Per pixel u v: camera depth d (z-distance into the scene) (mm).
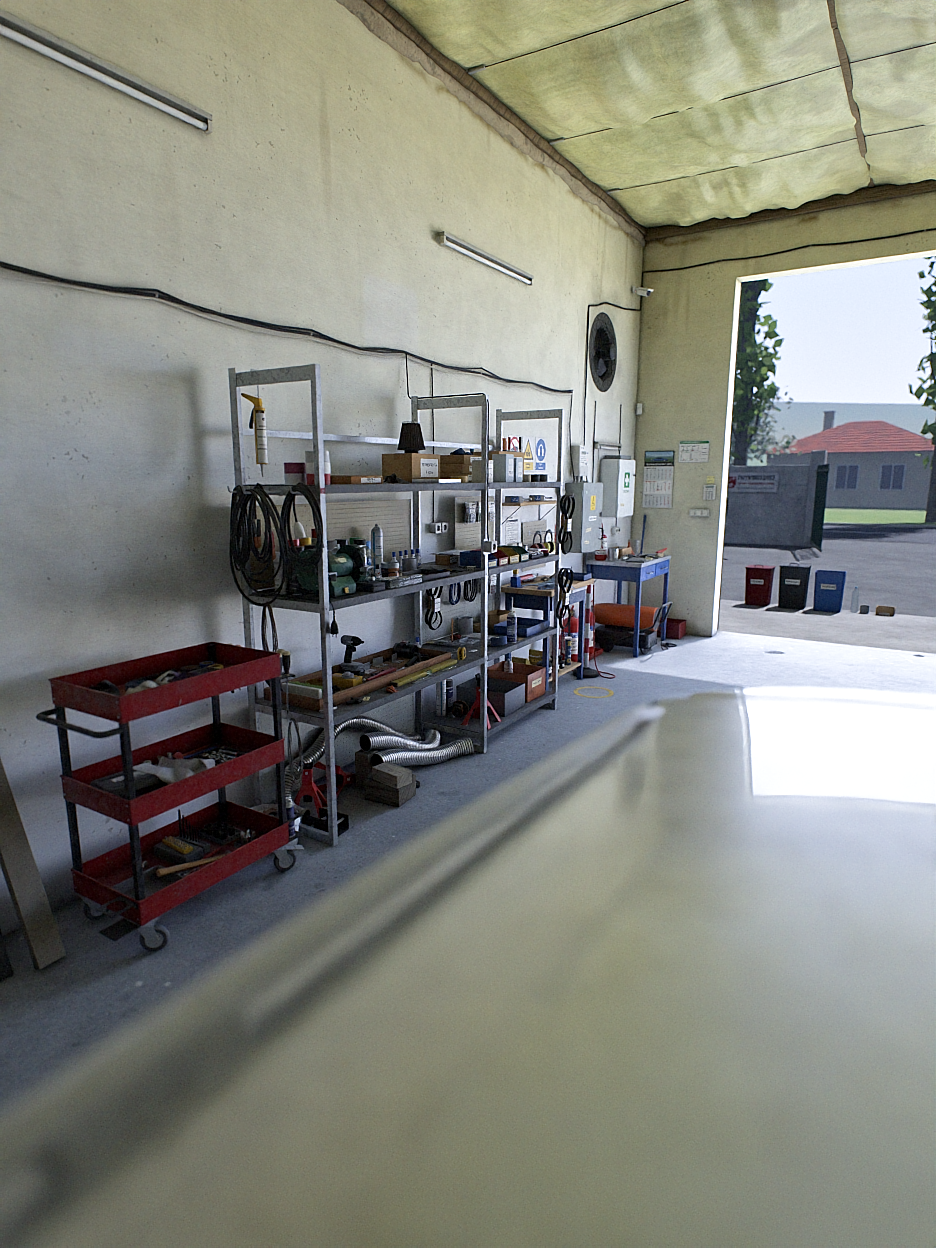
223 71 3184
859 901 533
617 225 6967
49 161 2622
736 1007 426
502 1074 386
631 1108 358
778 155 5815
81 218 2738
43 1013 2365
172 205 3045
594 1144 339
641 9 3968
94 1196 334
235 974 448
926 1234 290
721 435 7494
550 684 6102
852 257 6645
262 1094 387
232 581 3514
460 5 3855
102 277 2828
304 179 3634
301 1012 455
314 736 3997
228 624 3520
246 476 3520
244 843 3141
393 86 4114
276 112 3447
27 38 2481
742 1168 322
